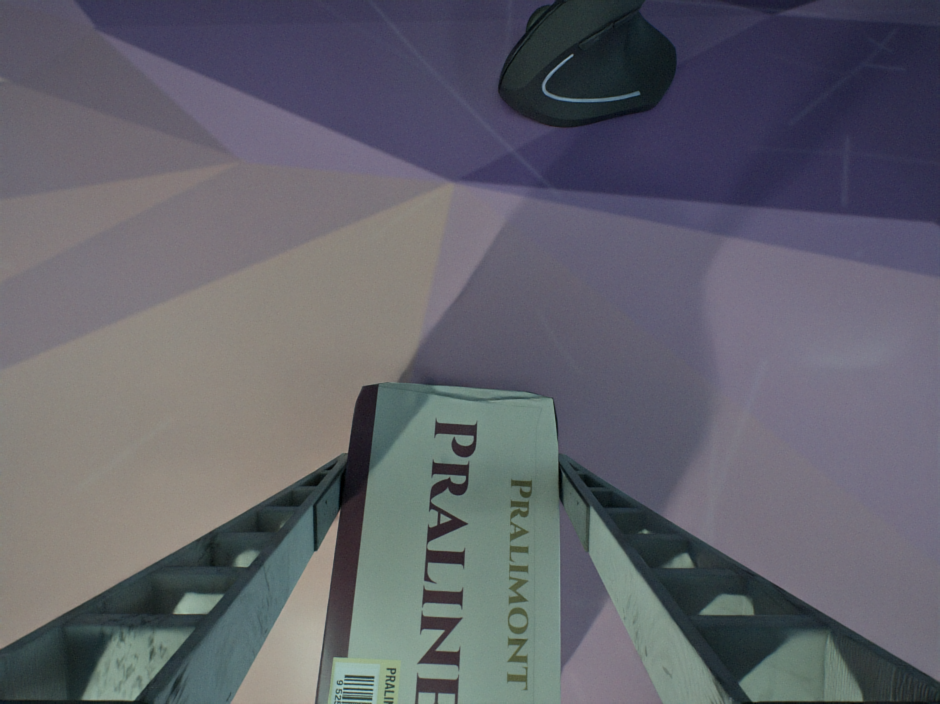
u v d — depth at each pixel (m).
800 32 0.324
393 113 0.282
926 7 0.340
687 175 0.280
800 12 0.331
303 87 0.285
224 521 0.207
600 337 0.244
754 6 0.330
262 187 0.261
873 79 0.314
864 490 0.227
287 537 0.114
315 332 0.236
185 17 0.297
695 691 0.074
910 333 0.255
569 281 0.253
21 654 0.074
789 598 0.089
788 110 0.301
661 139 0.288
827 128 0.298
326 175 0.266
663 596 0.089
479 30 0.308
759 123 0.296
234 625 0.087
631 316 0.249
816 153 0.291
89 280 0.238
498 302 0.247
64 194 0.253
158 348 0.229
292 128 0.275
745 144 0.290
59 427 0.215
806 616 0.083
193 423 0.219
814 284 0.261
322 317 0.239
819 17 0.330
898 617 0.210
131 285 0.239
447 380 0.232
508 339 0.241
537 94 0.264
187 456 0.214
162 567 0.099
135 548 0.201
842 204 0.280
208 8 0.301
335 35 0.299
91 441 0.214
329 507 0.147
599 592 0.206
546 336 0.243
